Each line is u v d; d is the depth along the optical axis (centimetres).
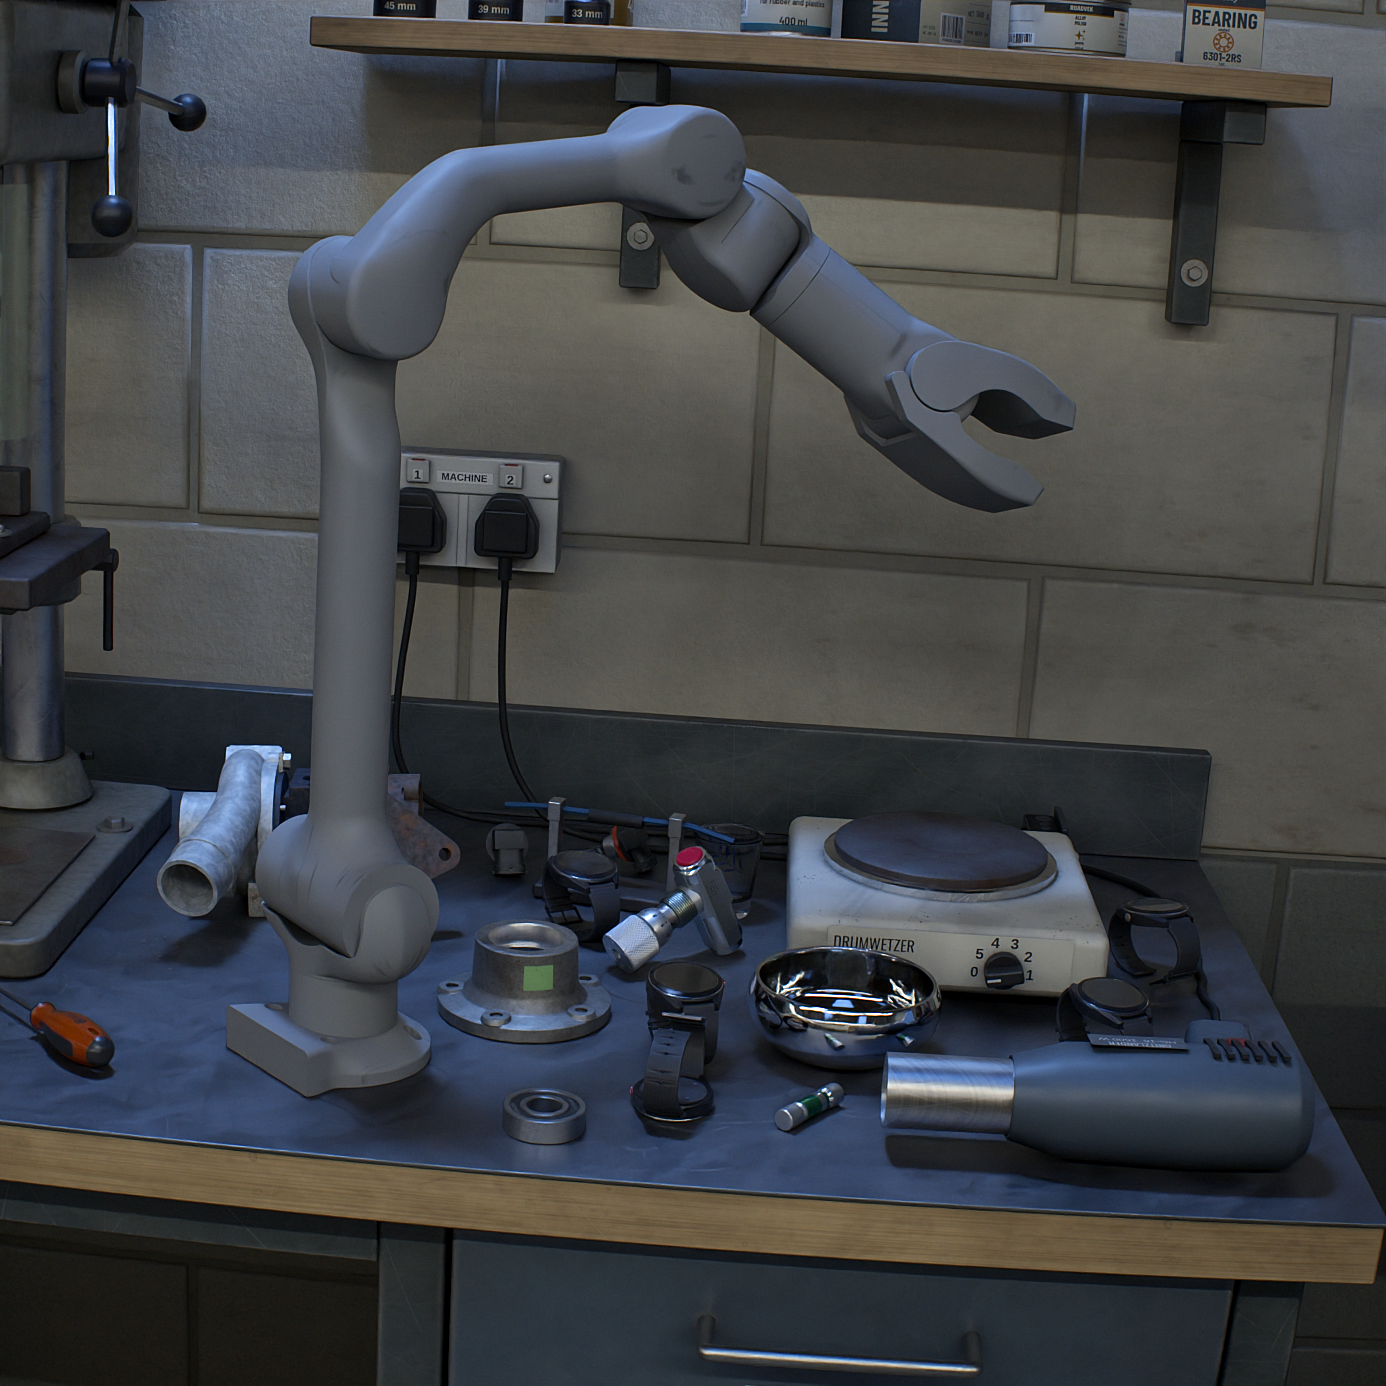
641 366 177.1
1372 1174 186.2
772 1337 125.5
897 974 142.6
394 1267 127.8
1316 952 182.4
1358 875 180.8
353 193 176.1
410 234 123.3
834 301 139.1
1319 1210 119.7
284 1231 128.5
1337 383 173.0
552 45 152.8
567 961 141.3
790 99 171.8
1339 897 181.3
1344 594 176.4
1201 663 178.2
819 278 138.9
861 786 180.5
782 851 178.0
